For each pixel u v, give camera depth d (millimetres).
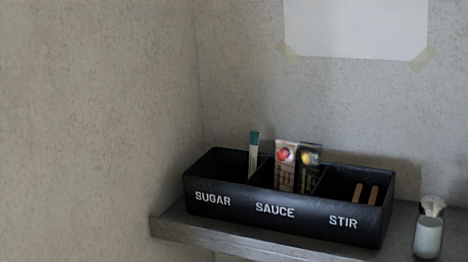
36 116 557
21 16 519
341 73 781
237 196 755
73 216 631
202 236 750
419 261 662
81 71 616
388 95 763
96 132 655
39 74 553
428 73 725
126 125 713
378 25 728
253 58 834
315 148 792
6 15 500
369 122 791
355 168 777
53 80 574
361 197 791
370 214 674
